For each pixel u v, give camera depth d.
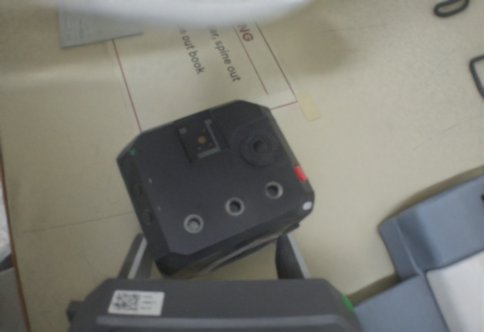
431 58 0.373
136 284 0.141
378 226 0.290
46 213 0.258
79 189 0.269
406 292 0.235
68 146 0.281
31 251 0.246
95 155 0.281
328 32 0.364
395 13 0.393
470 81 0.370
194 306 0.132
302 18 0.367
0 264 0.383
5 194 0.260
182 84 0.316
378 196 0.300
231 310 0.131
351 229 0.286
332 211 0.290
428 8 0.406
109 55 0.319
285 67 0.338
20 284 0.238
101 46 0.321
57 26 0.324
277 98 0.323
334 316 0.130
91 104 0.297
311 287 0.145
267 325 0.128
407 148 0.323
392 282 0.273
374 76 0.350
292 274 0.173
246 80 0.326
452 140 0.334
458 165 0.324
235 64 0.332
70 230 0.256
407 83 0.353
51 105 0.292
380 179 0.307
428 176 0.315
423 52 0.375
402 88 0.350
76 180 0.271
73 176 0.272
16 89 0.293
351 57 0.355
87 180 0.272
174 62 0.324
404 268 0.258
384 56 0.363
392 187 0.305
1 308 0.316
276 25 0.358
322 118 0.322
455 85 0.363
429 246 0.225
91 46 0.320
